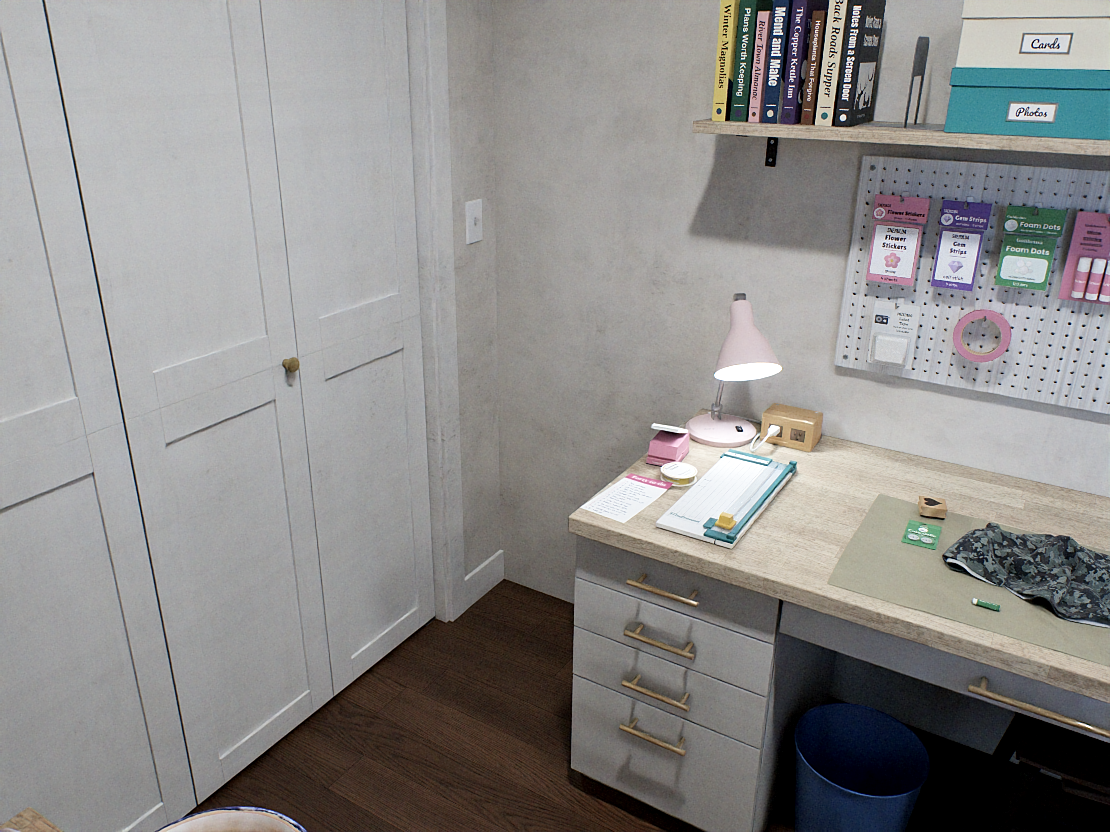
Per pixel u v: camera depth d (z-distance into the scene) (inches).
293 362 77.46
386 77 81.87
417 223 89.50
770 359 75.34
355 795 82.39
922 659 59.71
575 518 70.44
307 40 73.38
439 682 97.13
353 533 91.67
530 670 99.11
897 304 76.42
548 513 108.43
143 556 69.84
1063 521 70.50
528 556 112.58
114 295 63.13
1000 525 69.75
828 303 81.81
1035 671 54.67
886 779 76.78
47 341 60.00
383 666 99.57
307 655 89.04
